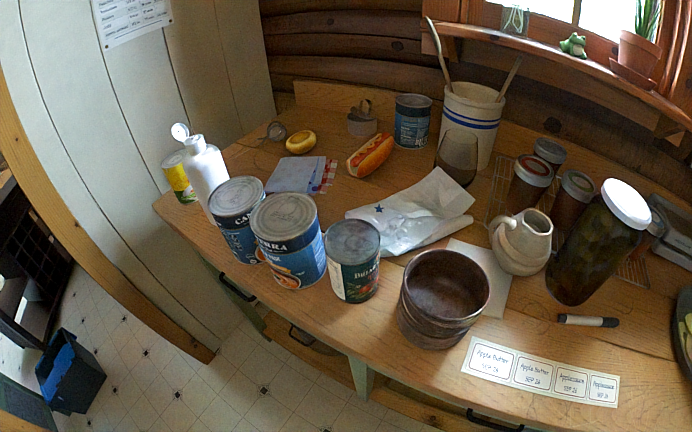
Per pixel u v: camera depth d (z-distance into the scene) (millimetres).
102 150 474
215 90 737
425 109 572
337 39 702
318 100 833
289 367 1061
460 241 427
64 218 399
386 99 711
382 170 580
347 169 587
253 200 356
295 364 1073
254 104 904
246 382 994
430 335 255
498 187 527
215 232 464
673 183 363
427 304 300
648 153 394
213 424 822
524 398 233
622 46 272
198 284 918
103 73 402
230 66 747
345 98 777
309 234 322
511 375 259
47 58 246
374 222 456
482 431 699
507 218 326
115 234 567
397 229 436
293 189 531
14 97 200
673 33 195
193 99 679
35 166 298
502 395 243
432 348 280
